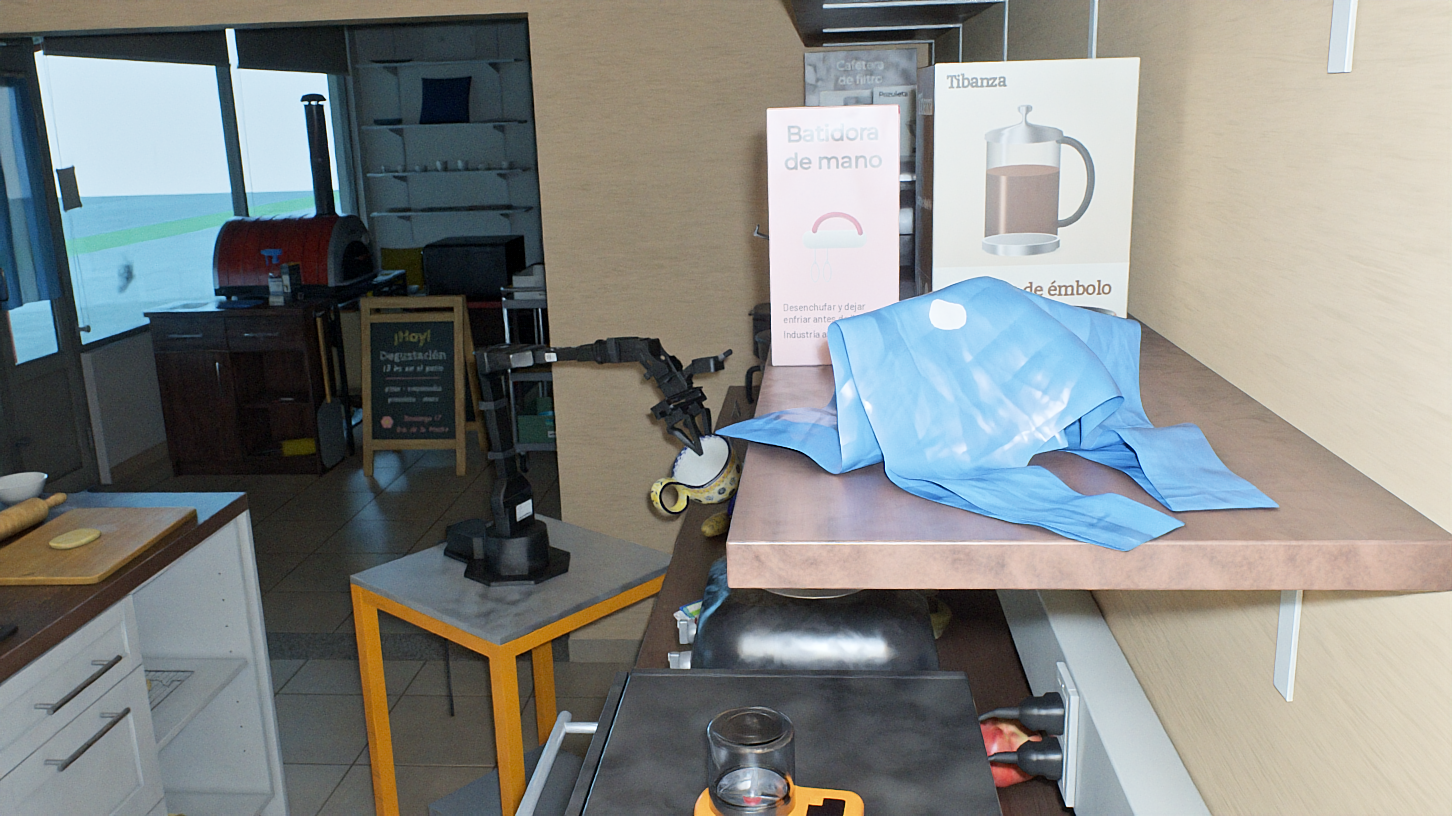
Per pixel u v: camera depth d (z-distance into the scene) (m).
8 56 5.306
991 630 1.883
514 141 9.220
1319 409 0.709
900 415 0.649
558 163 3.480
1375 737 0.640
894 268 0.928
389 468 6.057
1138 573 0.561
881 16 2.204
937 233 1.005
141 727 2.284
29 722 1.976
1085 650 1.182
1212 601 0.910
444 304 5.870
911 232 1.398
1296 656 0.741
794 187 0.920
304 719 3.546
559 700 3.612
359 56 9.160
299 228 6.145
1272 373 0.783
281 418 6.198
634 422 3.653
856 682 1.090
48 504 2.567
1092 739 1.056
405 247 9.496
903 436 0.648
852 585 0.574
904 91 2.229
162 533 2.419
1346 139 0.669
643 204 3.488
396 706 3.607
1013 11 1.829
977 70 0.972
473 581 2.336
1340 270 0.678
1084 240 1.003
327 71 8.605
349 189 9.216
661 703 1.062
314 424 5.886
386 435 5.916
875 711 1.037
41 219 5.489
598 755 0.986
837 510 0.612
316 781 3.211
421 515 5.327
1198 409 0.785
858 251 0.927
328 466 5.978
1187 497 0.607
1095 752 1.045
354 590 2.386
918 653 1.211
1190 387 0.844
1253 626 0.823
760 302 3.530
